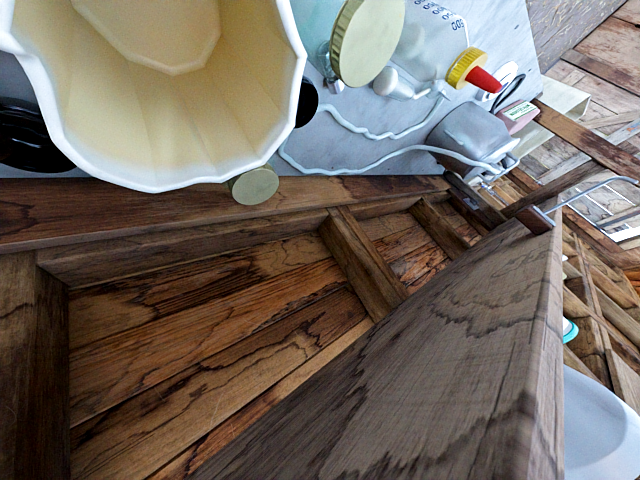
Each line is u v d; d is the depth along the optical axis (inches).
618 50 74.46
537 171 95.40
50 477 7.63
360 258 19.77
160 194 13.47
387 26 7.05
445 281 16.60
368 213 28.66
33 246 9.56
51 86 3.83
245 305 15.87
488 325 6.40
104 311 12.30
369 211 28.07
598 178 82.22
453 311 9.19
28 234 9.37
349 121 18.75
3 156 7.97
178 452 10.34
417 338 8.45
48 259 9.93
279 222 18.06
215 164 7.30
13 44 3.00
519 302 6.74
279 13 4.12
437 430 3.79
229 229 15.33
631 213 77.90
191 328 13.54
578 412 6.82
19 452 6.81
